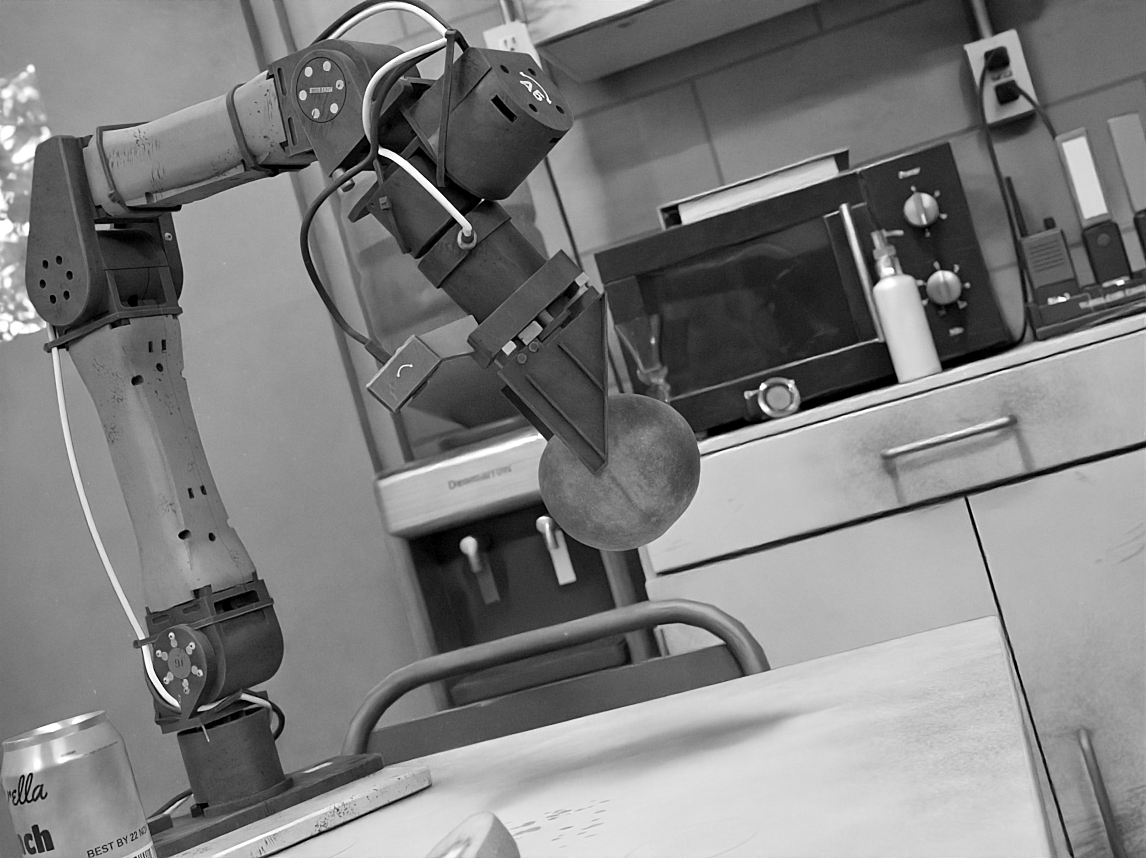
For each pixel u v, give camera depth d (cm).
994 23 228.9
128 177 102.6
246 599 107.9
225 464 248.6
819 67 234.8
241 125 97.0
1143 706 172.0
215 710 105.0
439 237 92.3
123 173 102.7
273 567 247.4
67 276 104.6
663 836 76.0
